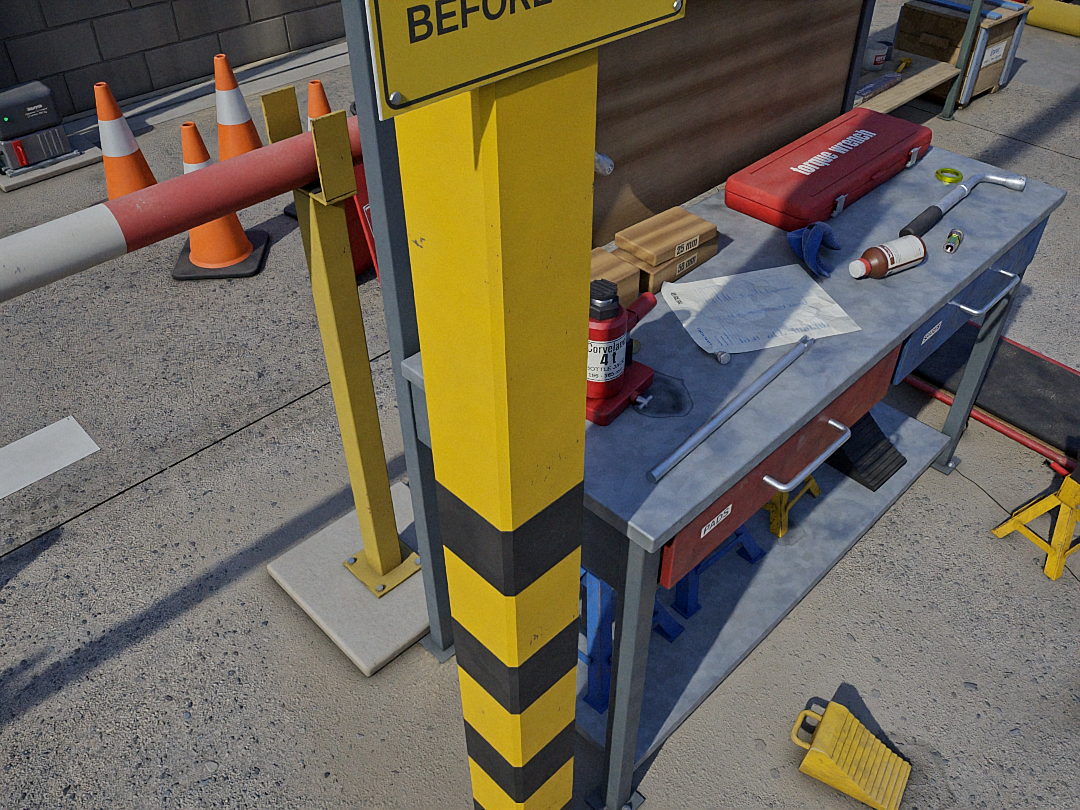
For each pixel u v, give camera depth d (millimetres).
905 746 1747
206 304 2948
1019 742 1751
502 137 633
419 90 556
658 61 1527
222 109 3441
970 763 1718
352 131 1417
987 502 2257
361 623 1933
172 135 4004
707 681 1744
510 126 634
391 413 2523
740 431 1270
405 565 2047
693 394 1334
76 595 2028
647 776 1703
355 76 1135
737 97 1754
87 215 1191
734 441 1254
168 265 3139
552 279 752
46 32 3947
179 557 2117
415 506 1647
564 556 1003
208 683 1856
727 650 1799
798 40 1818
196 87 4450
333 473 2338
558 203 711
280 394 2588
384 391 2598
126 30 4189
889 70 3976
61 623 1968
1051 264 3154
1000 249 1671
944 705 1816
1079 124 4130
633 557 1186
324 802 1662
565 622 1088
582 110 680
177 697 1829
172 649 1919
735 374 1371
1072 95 4412
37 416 2511
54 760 1719
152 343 2780
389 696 1835
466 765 1720
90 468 2349
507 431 810
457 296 750
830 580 2067
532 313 754
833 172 1772
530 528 919
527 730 1160
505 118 627
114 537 2164
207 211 1286
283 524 2200
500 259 694
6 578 2064
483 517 911
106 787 1679
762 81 1792
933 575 2077
